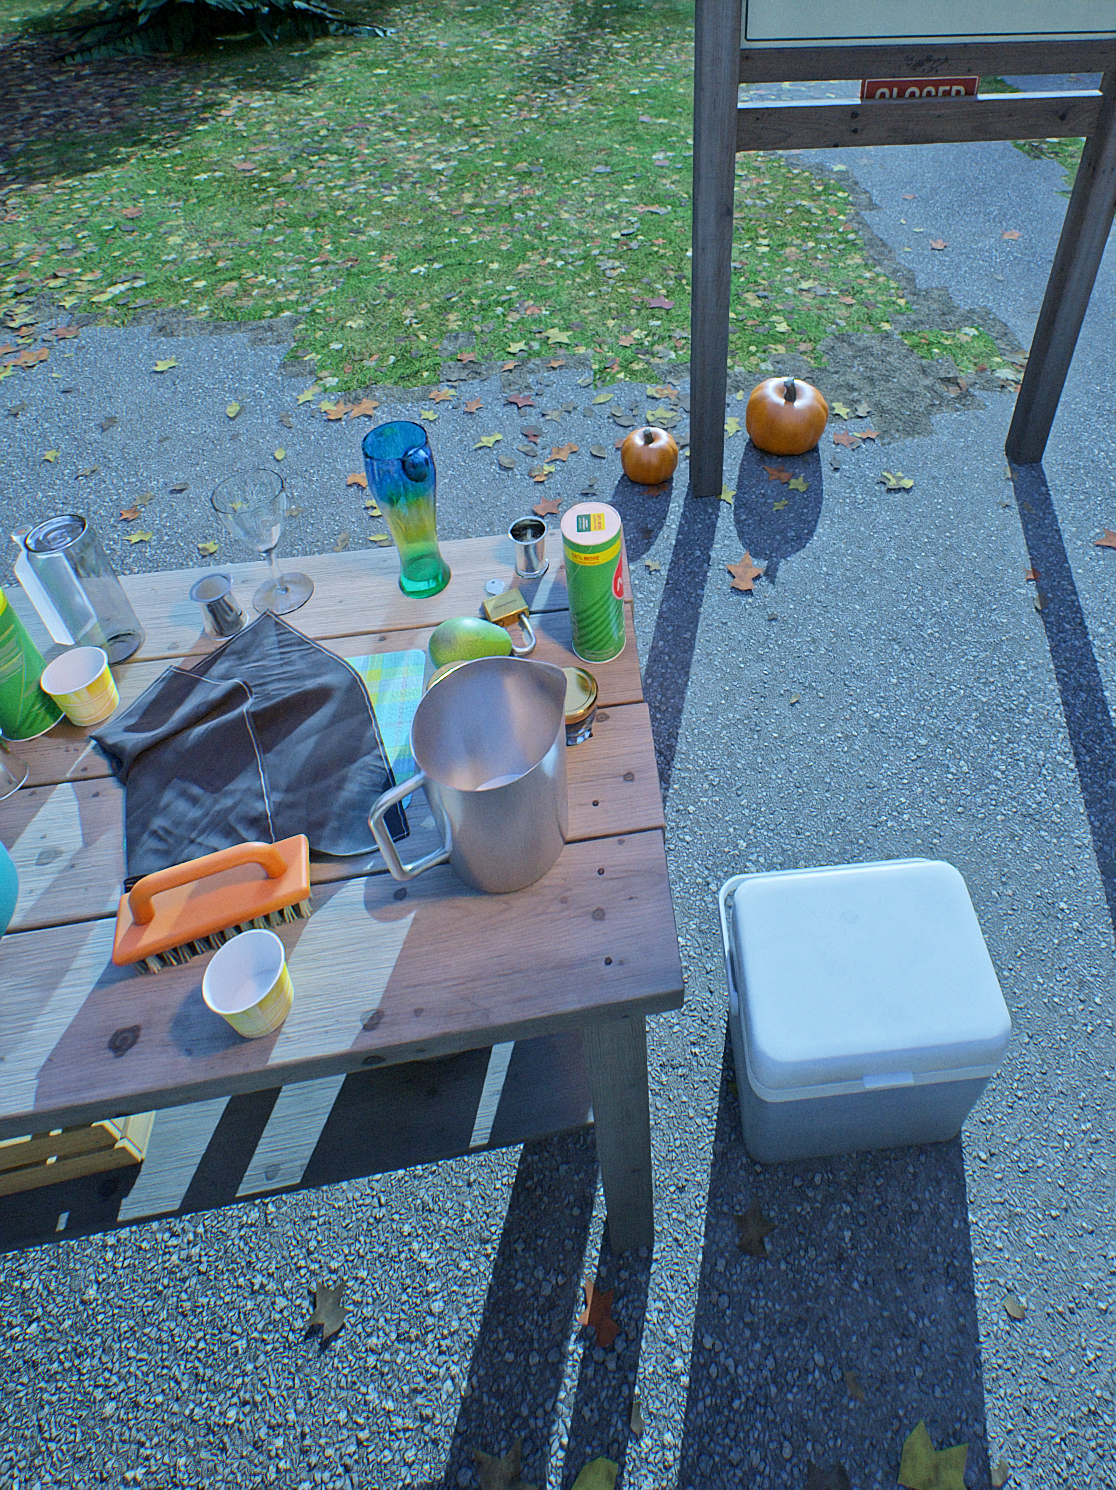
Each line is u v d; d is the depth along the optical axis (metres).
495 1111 1.171
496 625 1.027
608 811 0.886
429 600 1.104
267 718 0.947
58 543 0.924
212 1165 1.121
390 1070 1.205
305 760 0.921
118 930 0.747
